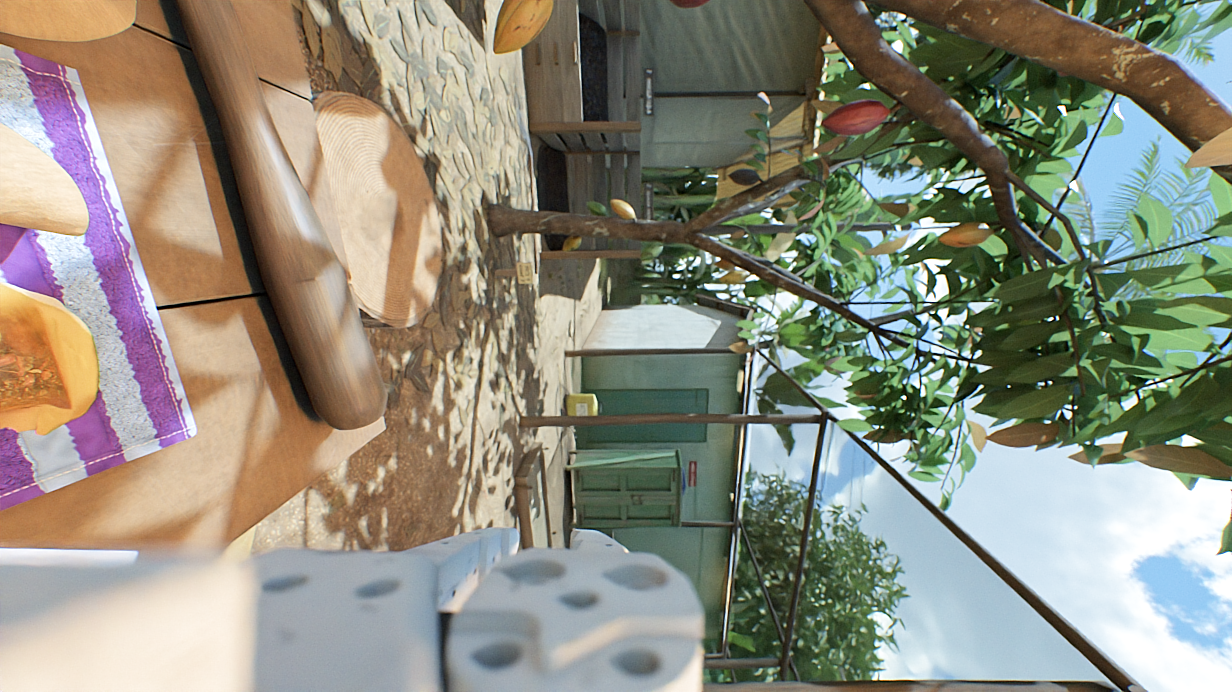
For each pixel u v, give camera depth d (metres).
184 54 0.260
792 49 4.164
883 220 2.152
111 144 0.224
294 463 0.341
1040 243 1.500
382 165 0.637
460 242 2.038
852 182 3.010
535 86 3.287
